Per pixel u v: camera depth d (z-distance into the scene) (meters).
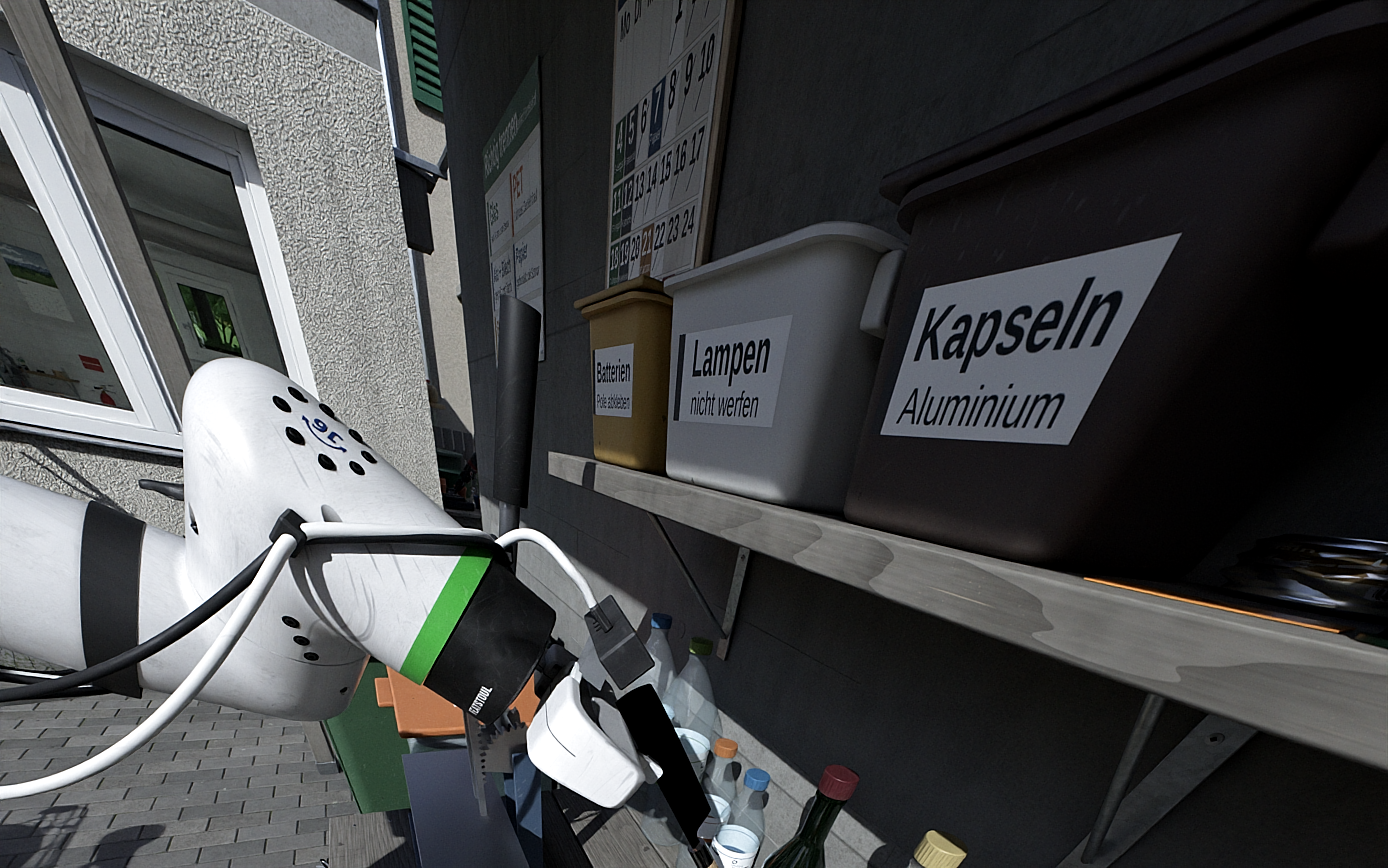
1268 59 0.129
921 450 0.227
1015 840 0.405
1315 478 0.251
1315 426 0.210
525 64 0.905
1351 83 0.128
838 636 0.524
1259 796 0.285
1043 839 0.386
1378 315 0.172
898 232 0.399
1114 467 0.179
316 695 0.349
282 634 0.291
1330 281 0.156
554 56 0.813
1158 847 0.327
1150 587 0.189
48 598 0.261
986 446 0.204
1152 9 0.275
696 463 0.377
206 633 0.299
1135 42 0.281
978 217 0.190
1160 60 0.142
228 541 0.247
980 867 0.435
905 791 0.488
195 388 0.219
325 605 0.269
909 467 0.233
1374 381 0.235
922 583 0.204
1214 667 0.137
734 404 0.326
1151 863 0.332
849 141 0.422
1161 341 0.158
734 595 0.654
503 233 1.145
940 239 0.202
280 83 1.887
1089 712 0.345
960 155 0.184
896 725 0.482
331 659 0.320
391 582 0.263
